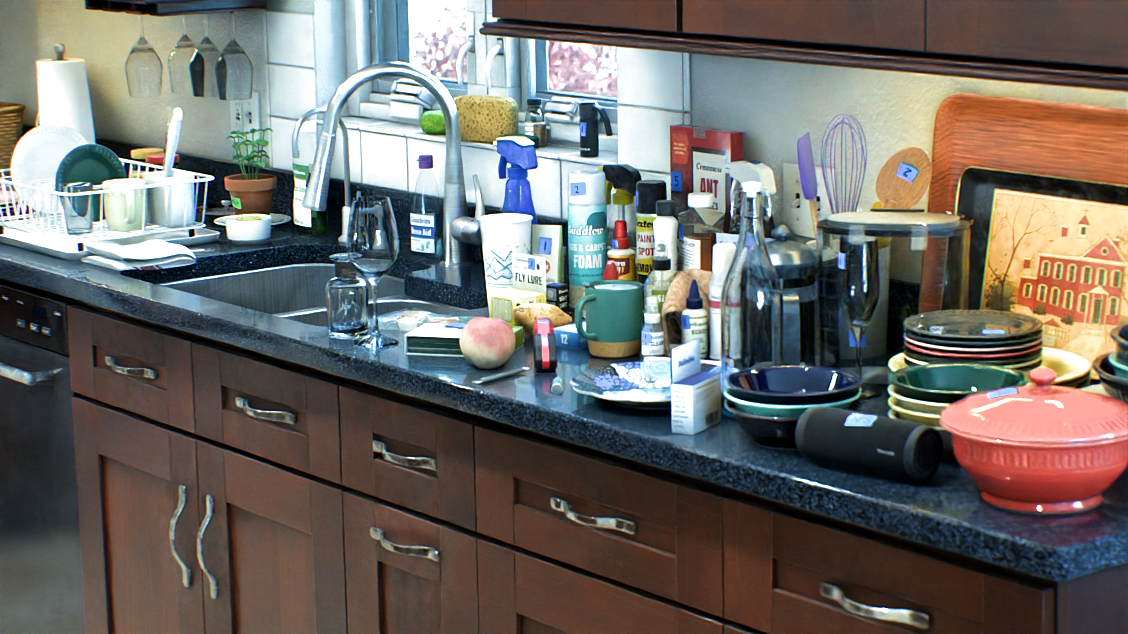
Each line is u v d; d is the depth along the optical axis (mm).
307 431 4077
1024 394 2948
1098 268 3494
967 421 2919
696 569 3327
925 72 3302
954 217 3583
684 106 4185
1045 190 3572
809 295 3574
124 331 4511
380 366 3812
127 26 5670
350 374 3881
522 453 3602
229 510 4309
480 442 3681
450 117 4586
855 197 3741
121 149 5730
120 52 5712
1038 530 2856
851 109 3888
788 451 3233
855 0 3389
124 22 5678
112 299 4468
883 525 2993
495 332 3726
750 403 3219
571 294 4215
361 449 3939
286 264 4906
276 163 5230
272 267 4889
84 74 5648
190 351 4330
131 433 4543
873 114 3852
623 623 3468
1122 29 3040
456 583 3779
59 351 4734
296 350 3997
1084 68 3118
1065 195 3544
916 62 3317
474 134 4649
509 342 3738
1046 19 3132
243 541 4290
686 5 3661
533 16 3951
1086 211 3513
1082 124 3521
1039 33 3144
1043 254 3571
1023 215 3602
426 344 3868
